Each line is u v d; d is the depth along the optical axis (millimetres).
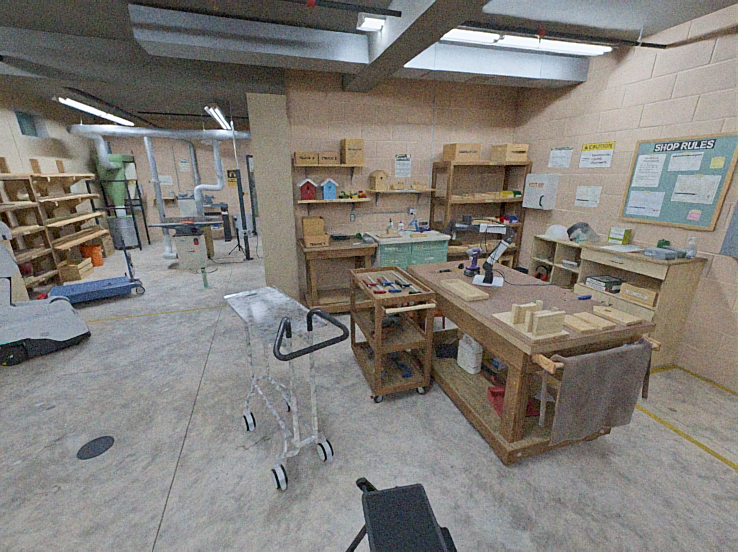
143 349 3268
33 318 3088
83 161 6728
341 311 3953
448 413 2388
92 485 1875
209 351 3228
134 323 3824
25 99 5254
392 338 2491
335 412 2400
